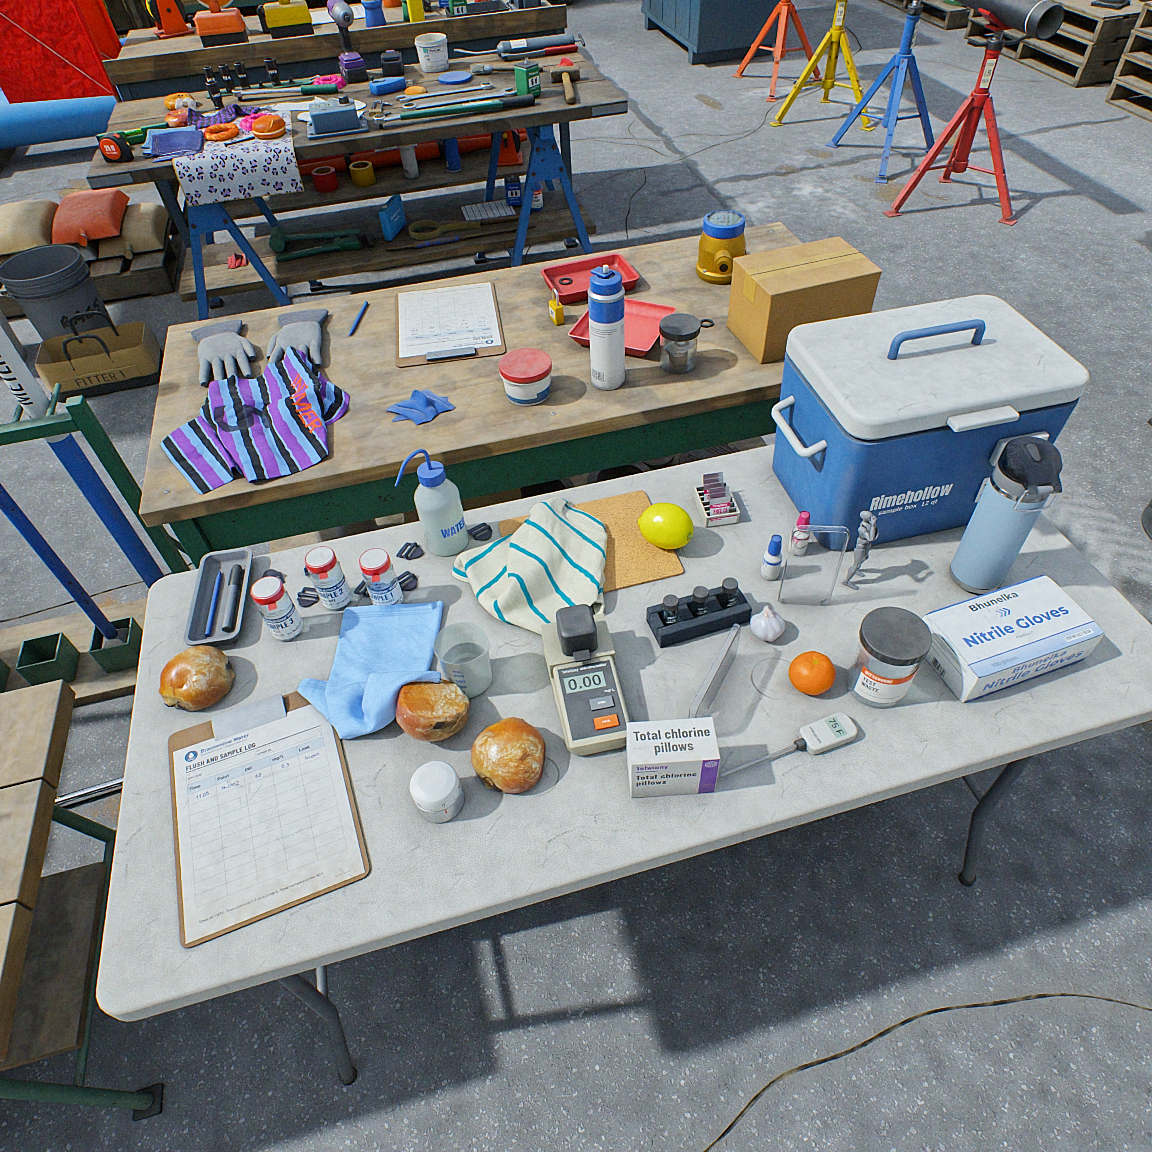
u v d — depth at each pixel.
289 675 1.172
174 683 1.108
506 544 1.312
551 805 1.016
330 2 2.810
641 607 1.232
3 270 3.031
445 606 1.250
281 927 0.927
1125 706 1.079
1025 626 1.096
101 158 2.538
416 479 1.498
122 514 1.812
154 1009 0.889
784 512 1.362
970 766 1.038
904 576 1.253
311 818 1.013
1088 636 1.080
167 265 3.729
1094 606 1.197
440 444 1.432
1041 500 1.068
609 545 1.320
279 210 3.460
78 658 2.128
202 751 1.086
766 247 1.892
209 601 1.273
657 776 0.977
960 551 1.199
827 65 4.506
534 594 1.224
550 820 1.002
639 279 1.812
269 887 0.955
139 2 6.521
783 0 4.794
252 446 1.420
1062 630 1.088
